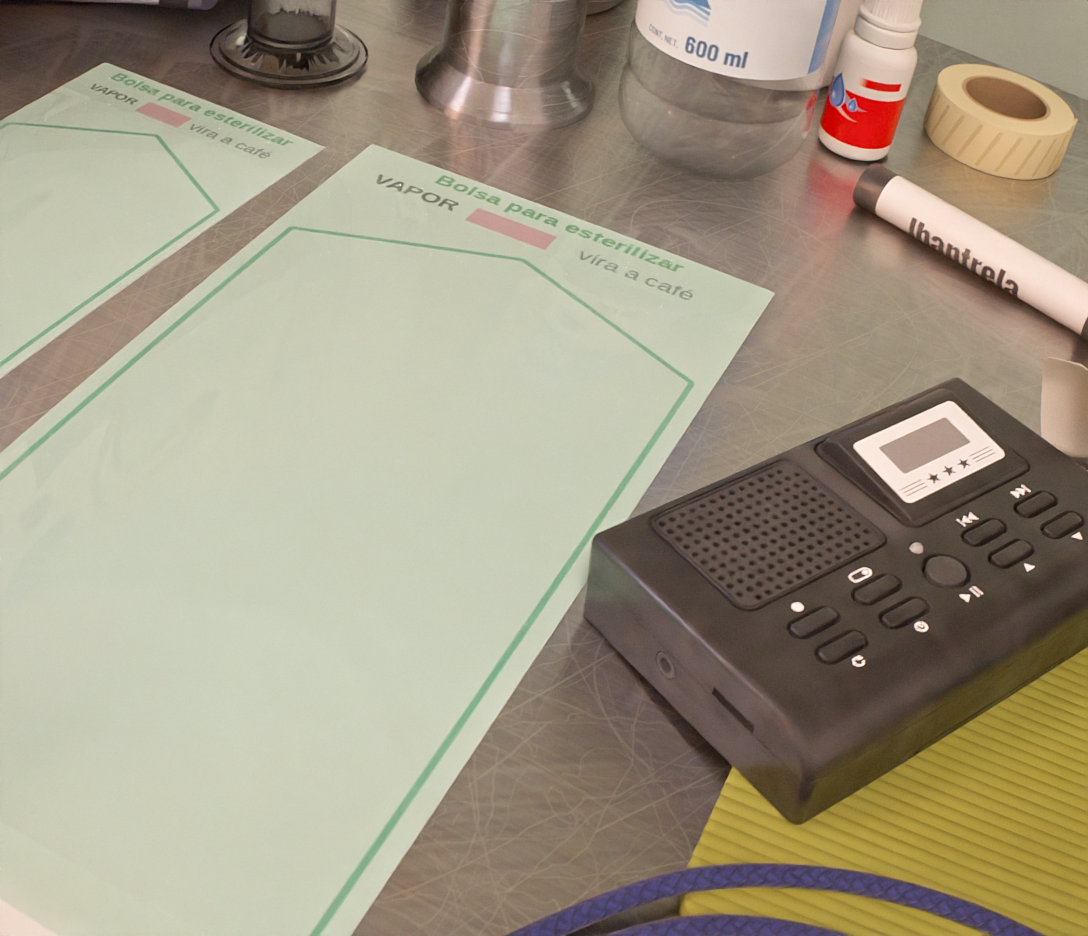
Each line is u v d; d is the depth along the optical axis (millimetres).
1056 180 539
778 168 511
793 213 490
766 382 420
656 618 320
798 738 293
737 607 317
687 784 315
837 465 353
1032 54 601
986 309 466
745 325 438
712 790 314
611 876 295
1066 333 463
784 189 501
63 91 484
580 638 341
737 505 341
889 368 434
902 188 486
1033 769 325
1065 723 336
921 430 359
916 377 433
